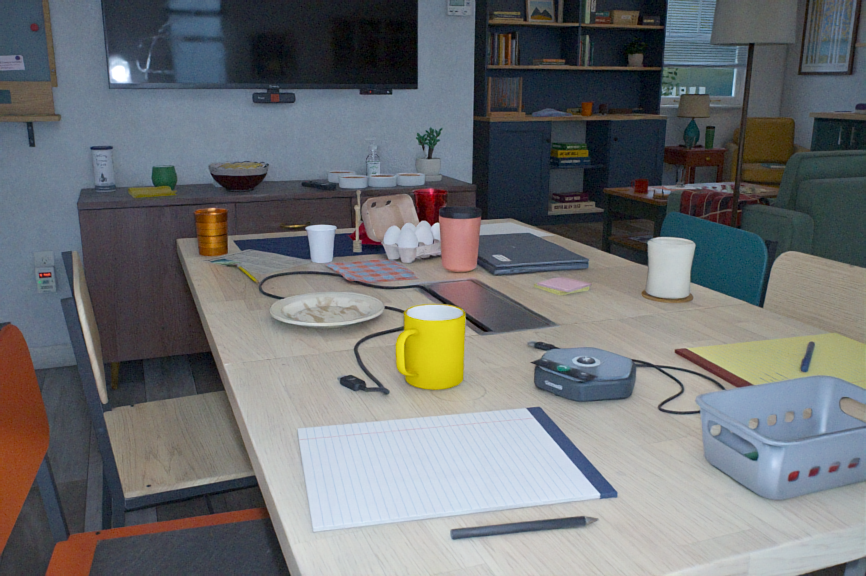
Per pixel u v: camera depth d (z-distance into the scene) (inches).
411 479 31.70
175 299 115.09
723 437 34.35
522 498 30.32
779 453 29.68
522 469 32.57
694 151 258.92
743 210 140.08
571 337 49.98
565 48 250.51
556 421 37.69
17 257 121.25
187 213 112.84
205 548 47.25
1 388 39.82
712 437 32.83
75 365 127.48
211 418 65.34
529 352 47.18
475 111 243.41
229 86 123.10
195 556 46.45
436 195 75.50
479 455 33.76
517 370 44.26
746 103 127.80
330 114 133.20
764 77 285.14
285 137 131.43
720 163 264.40
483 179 242.16
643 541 27.93
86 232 108.65
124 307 112.80
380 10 128.62
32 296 123.31
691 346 48.43
